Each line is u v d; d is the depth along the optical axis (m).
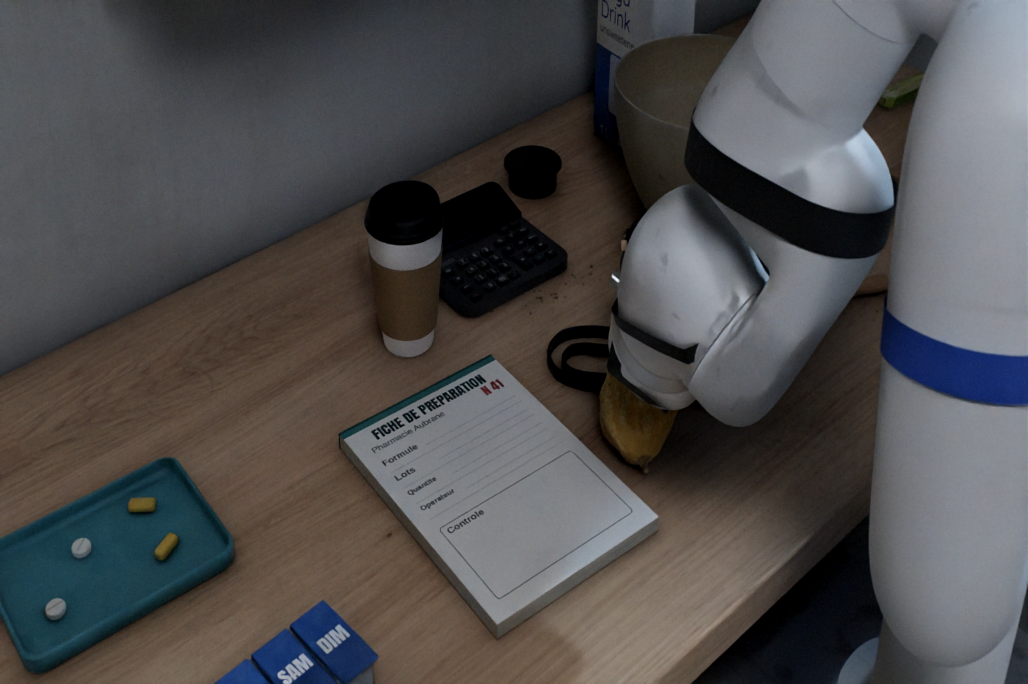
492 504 0.902
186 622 0.830
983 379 0.562
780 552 0.888
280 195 1.170
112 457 0.950
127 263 1.077
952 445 0.582
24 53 0.954
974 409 0.570
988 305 0.549
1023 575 0.615
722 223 0.755
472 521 0.889
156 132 1.056
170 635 0.822
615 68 1.165
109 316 1.082
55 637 0.814
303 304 1.104
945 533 0.602
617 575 0.869
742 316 0.741
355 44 1.176
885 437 0.610
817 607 1.001
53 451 0.954
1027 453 0.577
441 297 1.111
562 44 1.379
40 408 0.991
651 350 0.791
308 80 1.151
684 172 1.102
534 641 0.824
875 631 0.983
